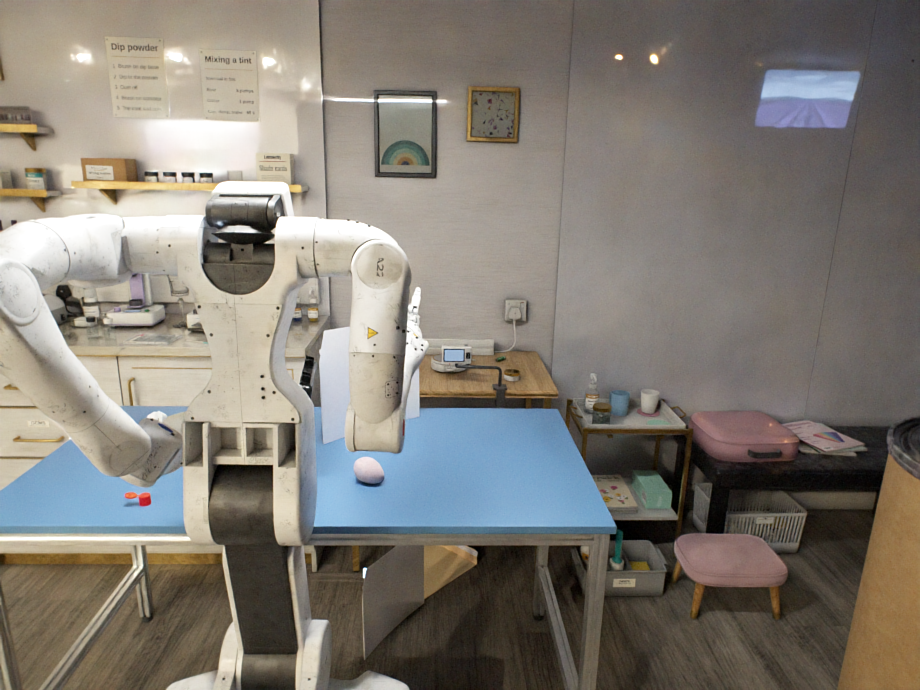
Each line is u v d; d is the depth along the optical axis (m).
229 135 2.503
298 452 1.091
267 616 1.245
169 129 2.490
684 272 2.715
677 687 1.964
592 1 2.423
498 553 2.633
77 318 2.437
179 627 2.178
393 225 2.636
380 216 2.624
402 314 1.054
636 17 2.443
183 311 2.685
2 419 2.265
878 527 1.557
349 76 2.478
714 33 2.466
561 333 2.772
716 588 2.437
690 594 2.399
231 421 1.096
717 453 2.521
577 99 2.516
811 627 2.236
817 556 2.654
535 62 2.483
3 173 2.456
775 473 2.439
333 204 2.606
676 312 2.761
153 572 2.468
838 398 2.891
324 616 2.244
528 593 2.387
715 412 2.752
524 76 2.495
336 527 1.376
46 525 1.356
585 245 2.672
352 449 1.068
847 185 2.636
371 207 2.614
